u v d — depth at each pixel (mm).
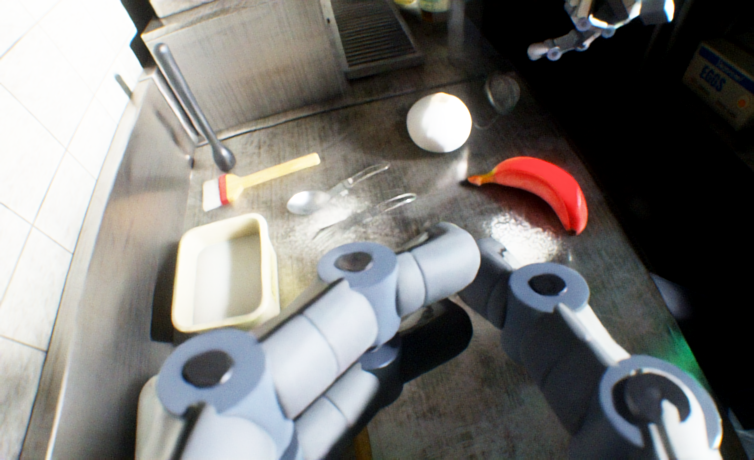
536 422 312
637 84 1573
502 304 82
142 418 274
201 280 410
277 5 475
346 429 70
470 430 319
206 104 578
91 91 385
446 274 77
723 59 1142
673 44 1280
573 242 414
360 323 65
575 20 340
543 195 431
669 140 1483
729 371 702
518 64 1922
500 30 2154
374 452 319
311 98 614
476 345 365
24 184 272
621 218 1295
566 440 297
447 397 340
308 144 569
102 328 298
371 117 585
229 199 518
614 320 353
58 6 341
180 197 518
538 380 68
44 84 311
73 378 249
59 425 223
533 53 393
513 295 77
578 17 335
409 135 551
